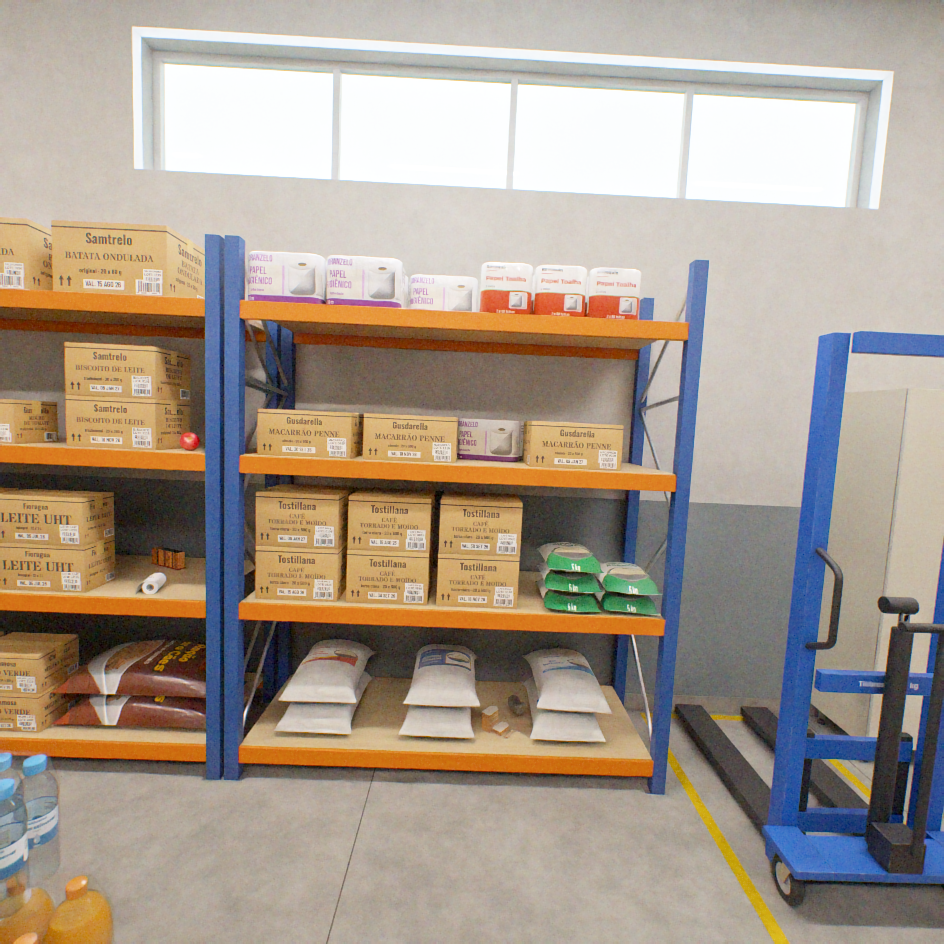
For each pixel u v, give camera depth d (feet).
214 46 9.207
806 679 6.132
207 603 7.354
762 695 10.086
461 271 9.266
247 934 5.379
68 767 7.742
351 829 6.818
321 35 8.870
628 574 7.753
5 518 7.363
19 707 7.652
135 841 6.472
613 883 6.185
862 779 8.304
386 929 5.499
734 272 9.334
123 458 7.167
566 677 8.120
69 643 8.184
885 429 8.477
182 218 9.116
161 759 7.581
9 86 8.877
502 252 9.245
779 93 9.589
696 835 6.985
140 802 7.118
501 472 7.258
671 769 8.334
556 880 6.190
